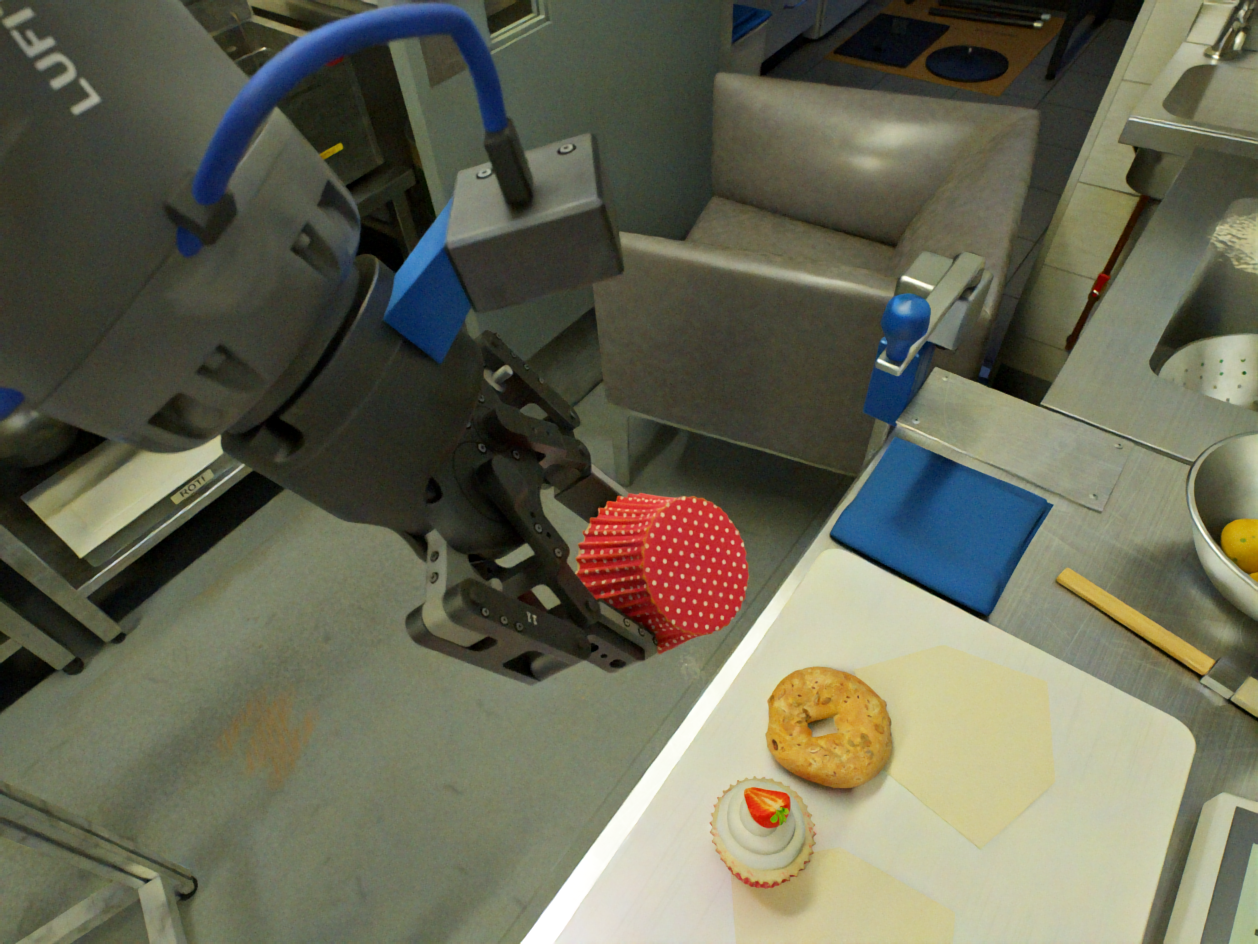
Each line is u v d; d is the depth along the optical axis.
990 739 0.578
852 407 1.389
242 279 0.181
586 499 0.341
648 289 1.402
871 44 3.369
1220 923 0.468
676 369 1.517
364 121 1.804
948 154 1.566
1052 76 3.072
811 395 1.412
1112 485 0.728
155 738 1.597
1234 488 0.675
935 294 0.661
